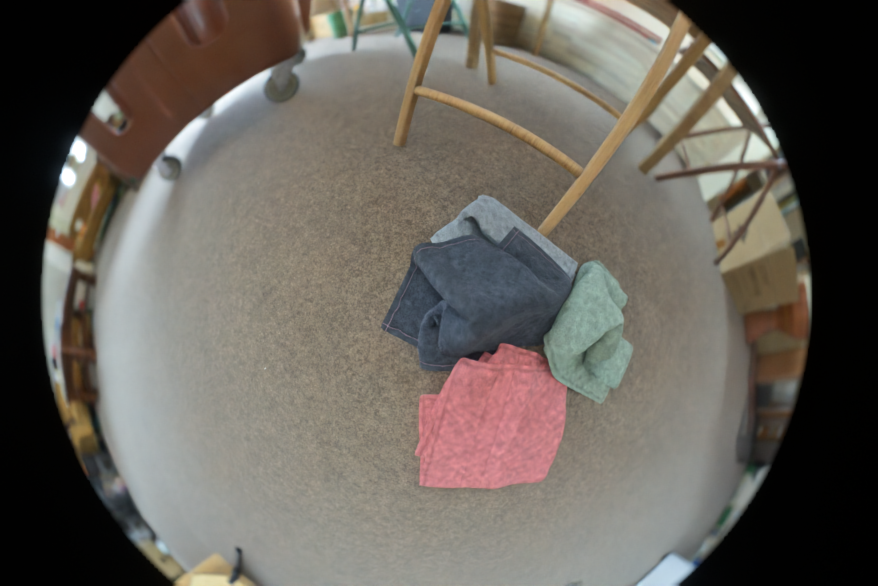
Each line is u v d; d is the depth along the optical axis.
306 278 0.300
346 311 0.289
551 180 0.339
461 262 0.248
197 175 0.387
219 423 0.244
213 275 0.305
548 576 0.146
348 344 0.280
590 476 0.223
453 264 0.247
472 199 0.326
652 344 0.269
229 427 0.244
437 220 0.317
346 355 0.277
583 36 0.324
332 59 0.529
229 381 0.263
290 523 0.202
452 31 0.641
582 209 0.326
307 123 0.390
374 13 0.545
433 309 0.269
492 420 0.240
